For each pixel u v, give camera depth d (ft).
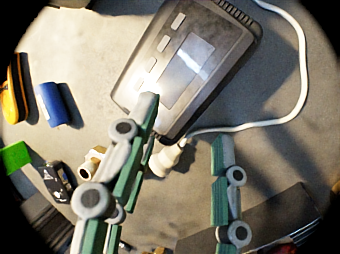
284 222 0.553
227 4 0.378
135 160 0.238
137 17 0.604
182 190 0.810
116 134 0.249
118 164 0.223
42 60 0.771
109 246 0.289
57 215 1.762
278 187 0.687
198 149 0.720
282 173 0.664
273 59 0.544
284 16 0.476
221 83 0.423
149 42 0.471
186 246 0.836
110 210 0.213
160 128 0.497
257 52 0.550
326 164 0.604
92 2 0.600
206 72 0.415
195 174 0.763
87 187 0.194
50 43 0.728
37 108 0.882
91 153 0.787
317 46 0.488
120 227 0.335
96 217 0.186
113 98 0.560
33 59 0.784
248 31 0.360
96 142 0.844
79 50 0.704
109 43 0.663
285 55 0.529
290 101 0.572
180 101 0.457
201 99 0.438
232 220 0.295
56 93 0.745
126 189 0.214
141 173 0.396
